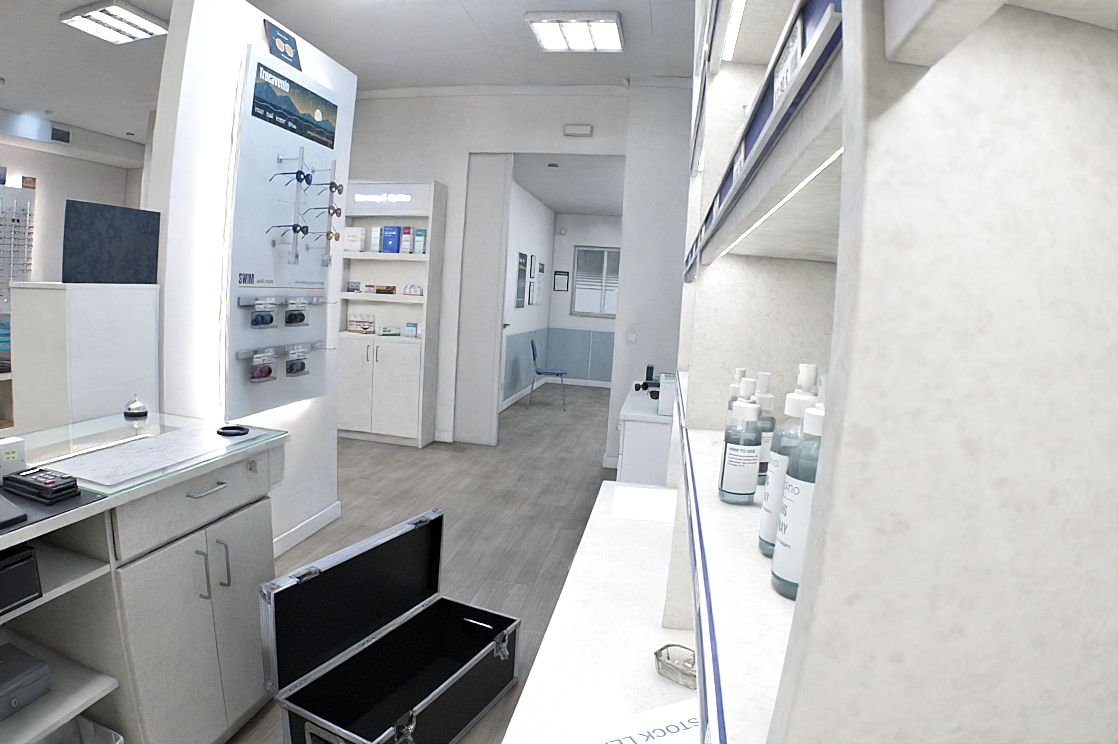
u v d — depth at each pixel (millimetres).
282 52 2658
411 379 5575
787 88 204
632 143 5134
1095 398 120
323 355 3327
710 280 901
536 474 5062
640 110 5097
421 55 4794
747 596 382
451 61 4927
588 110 5462
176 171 2196
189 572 1485
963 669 130
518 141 5593
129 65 4671
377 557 2009
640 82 5061
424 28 4235
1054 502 123
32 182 6478
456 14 3984
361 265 5925
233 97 2461
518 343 8340
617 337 5297
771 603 372
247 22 2452
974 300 124
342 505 3976
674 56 4517
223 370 2534
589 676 813
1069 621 124
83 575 1150
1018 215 120
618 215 9998
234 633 1674
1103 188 115
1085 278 118
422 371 5550
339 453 5217
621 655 871
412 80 5440
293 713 1549
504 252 5728
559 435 6546
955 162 122
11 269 6222
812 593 138
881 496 131
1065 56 114
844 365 133
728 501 582
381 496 4230
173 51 2134
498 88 5546
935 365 127
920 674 132
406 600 2198
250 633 1755
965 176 122
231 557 1668
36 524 999
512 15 3977
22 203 6366
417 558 2231
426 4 3825
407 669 2131
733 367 906
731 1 633
